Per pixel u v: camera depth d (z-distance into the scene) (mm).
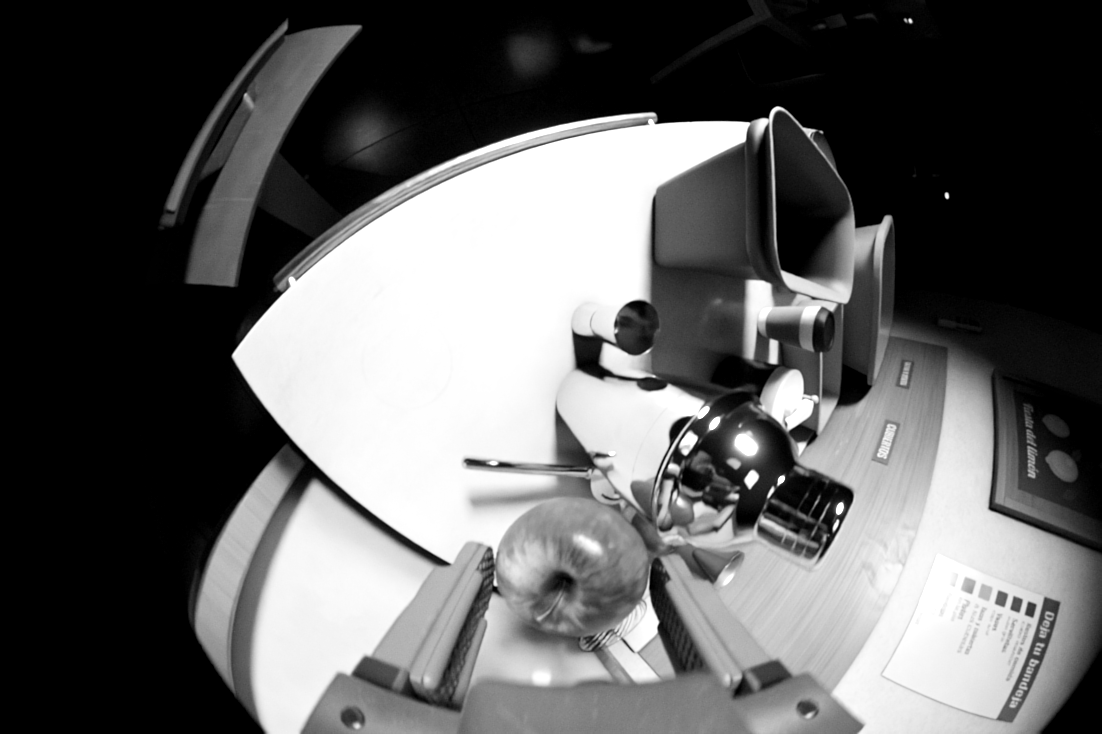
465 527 196
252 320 323
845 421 542
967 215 1885
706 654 55
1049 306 906
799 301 488
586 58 744
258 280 310
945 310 646
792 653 268
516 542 90
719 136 264
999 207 1446
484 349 182
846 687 197
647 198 232
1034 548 152
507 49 546
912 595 248
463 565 72
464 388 178
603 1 606
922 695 127
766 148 127
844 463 472
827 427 553
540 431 227
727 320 352
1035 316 410
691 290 298
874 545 335
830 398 576
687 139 239
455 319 163
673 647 75
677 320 296
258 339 69
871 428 498
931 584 241
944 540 276
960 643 148
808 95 1129
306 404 102
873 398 550
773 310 379
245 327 304
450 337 164
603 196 206
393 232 119
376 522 167
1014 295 1682
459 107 572
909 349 602
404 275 133
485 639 172
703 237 195
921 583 253
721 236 181
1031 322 411
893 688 161
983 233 1828
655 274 262
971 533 253
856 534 363
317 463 110
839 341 490
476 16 379
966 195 1746
